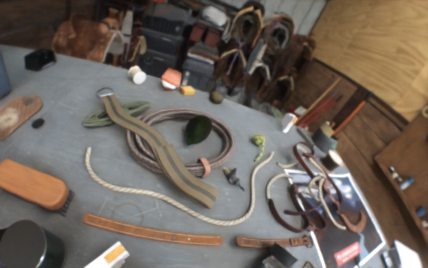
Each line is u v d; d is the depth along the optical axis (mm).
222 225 280
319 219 363
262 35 2312
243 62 2610
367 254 316
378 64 1309
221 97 605
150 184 288
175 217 260
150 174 304
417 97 866
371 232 397
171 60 2394
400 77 1043
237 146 476
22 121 232
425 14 651
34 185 152
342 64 1875
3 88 226
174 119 458
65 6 1000
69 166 237
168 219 253
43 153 223
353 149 1539
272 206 340
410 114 934
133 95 469
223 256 236
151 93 514
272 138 593
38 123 251
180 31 2243
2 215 118
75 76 427
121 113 341
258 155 482
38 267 77
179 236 235
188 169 315
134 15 2452
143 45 2110
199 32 2357
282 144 590
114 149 308
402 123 1012
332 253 296
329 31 2170
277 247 235
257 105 2410
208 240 246
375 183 1178
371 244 352
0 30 477
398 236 782
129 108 419
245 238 259
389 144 1098
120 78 514
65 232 163
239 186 346
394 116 1104
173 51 2366
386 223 936
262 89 2989
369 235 382
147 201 261
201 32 2365
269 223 317
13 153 186
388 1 1052
